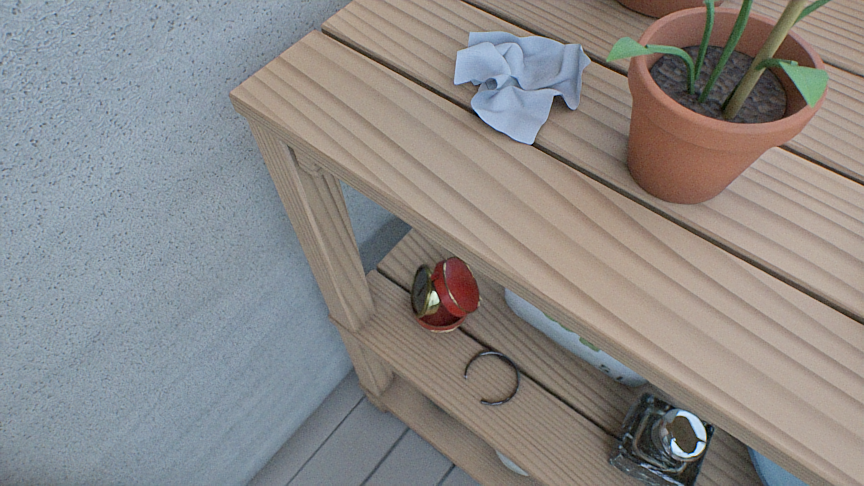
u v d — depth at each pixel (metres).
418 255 0.738
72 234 0.420
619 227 0.322
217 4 0.413
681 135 0.268
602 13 0.418
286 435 0.960
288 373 0.837
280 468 0.950
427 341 0.676
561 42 0.405
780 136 0.259
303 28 0.492
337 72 0.395
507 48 0.368
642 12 0.412
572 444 0.610
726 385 0.274
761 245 0.313
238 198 0.544
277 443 0.947
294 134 0.367
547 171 0.344
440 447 0.866
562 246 0.317
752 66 0.254
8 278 0.399
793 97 0.282
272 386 0.818
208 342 0.633
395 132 0.364
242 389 0.753
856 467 0.253
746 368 0.278
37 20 0.326
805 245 0.312
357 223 0.757
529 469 0.599
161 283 0.523
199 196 0.502
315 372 0.913
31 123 0.354
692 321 0.291
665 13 0.405
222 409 0.739
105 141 0.401
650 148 0.300
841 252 0.309
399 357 0.667
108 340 0.508
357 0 0.435
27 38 0.327
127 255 0.473
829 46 0.392
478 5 0.430
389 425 0.981
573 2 0.425
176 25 0.396
